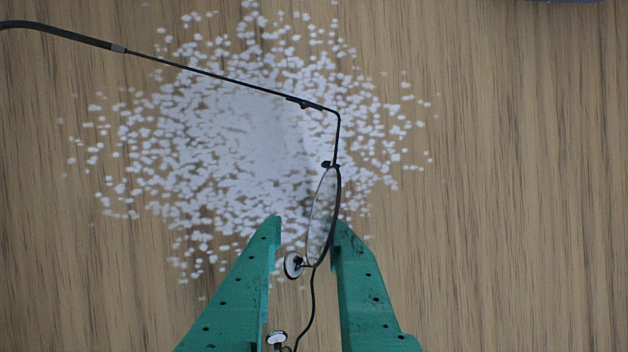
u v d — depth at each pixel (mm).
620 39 210
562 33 205
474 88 198
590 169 210
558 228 209
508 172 203
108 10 171
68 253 172
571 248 211
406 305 197
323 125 187
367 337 120
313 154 187
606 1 208
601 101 210
